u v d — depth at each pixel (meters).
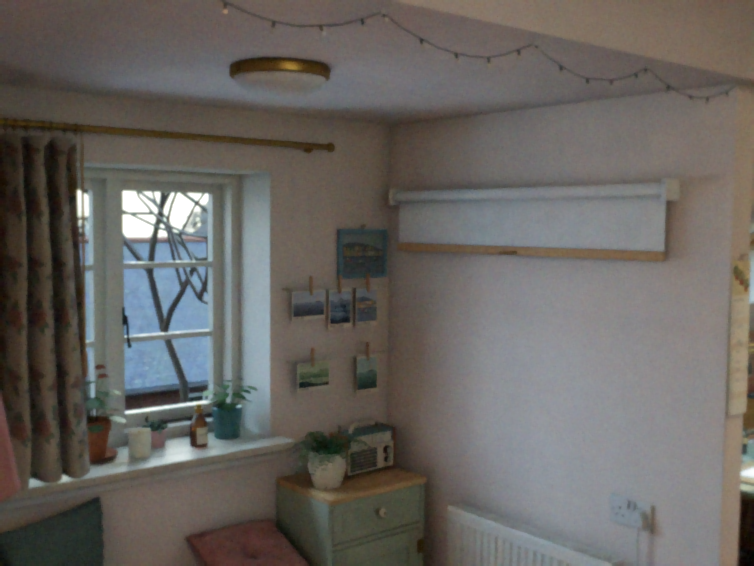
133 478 2.891
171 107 3.009
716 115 2.537
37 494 2.691
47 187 2.696
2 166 2.613
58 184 2.638
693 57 2.215
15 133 2.546
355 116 3.357
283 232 3.329
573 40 1.943
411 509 3.371
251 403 3.435
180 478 3.114
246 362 3.452
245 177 3.407
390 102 2.962
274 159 3.284
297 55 2.146
